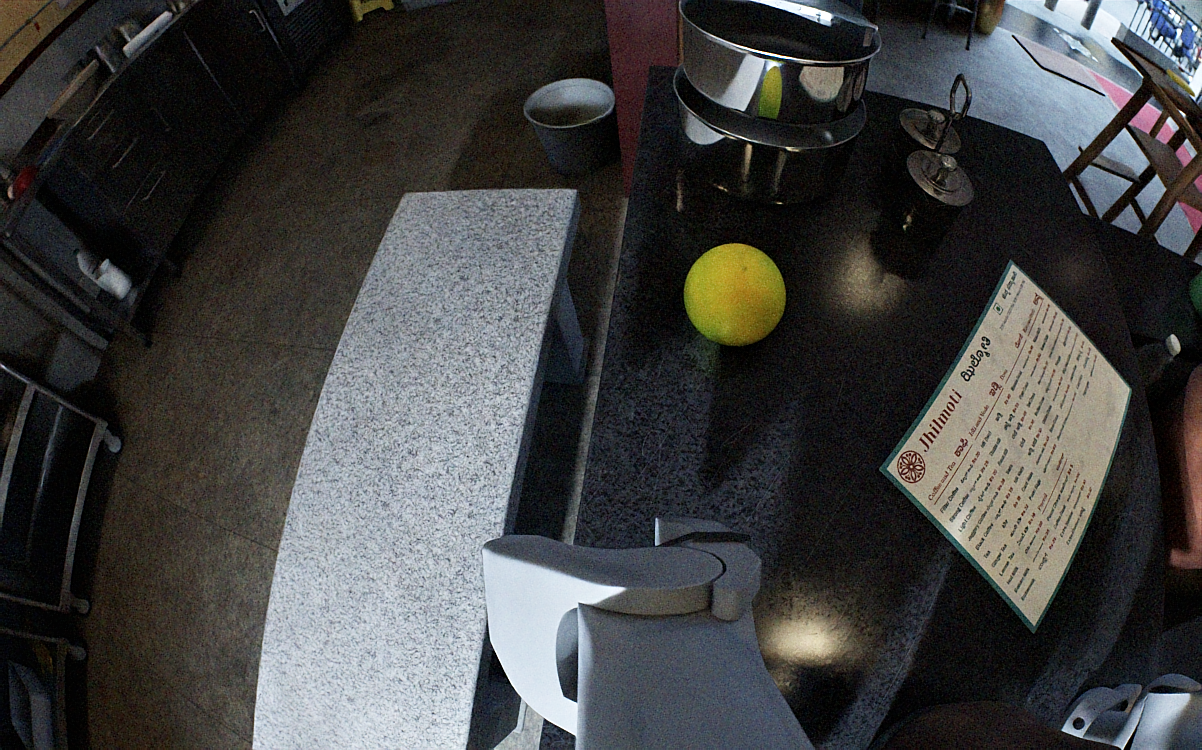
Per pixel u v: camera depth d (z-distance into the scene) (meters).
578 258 1.349
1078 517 0.267
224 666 0.933
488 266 0.802
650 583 0.157
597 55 1.827
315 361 1.311
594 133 1.328
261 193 1.736
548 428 1.149
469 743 0.506
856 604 0.281
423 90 1.871
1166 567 0.491
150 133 1.231
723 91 0.343
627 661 0.128
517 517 1.066
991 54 1.778
